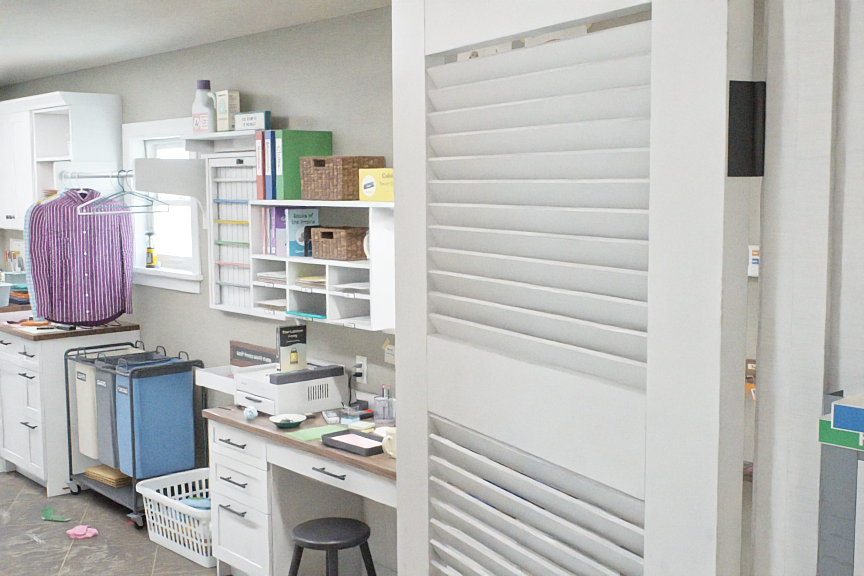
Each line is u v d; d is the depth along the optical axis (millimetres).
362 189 4045
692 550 1089
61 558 4824
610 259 1215
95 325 5760
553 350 1315
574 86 1259
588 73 1220
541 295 1333
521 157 1350
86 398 5617
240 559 4386
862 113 953
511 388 1395
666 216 1098
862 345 969
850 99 961
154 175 5111
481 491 1511
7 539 5086
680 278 1084
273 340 4992
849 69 960
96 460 5945
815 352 993
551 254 1325
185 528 4903
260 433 4139
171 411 5323
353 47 4365
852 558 839
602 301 1213
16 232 7443
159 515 5445
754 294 3033
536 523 1393
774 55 1015
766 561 1062
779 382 1037
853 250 969
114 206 5745
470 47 1471
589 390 1238
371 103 4302
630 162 1163
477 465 1514
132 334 6038
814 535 1008
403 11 1622
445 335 1600
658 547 1138
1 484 6020
